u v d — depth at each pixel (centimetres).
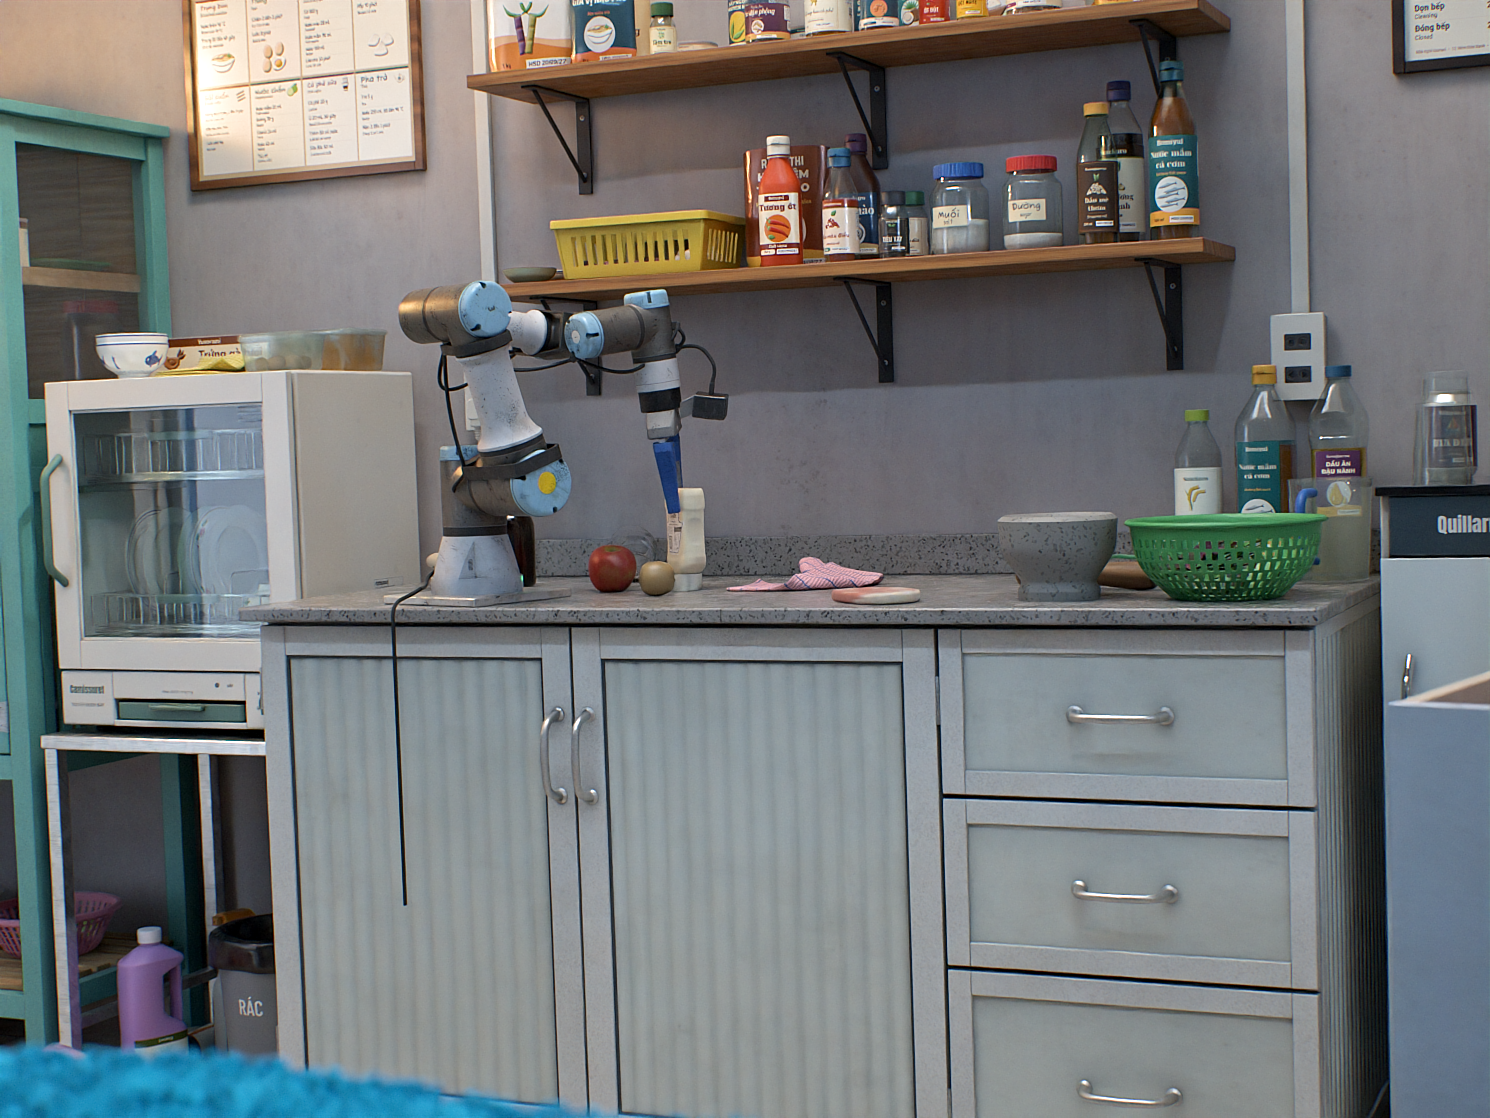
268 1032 352.4
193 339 370.4
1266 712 262.5
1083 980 273.1
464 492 307.9
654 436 312.9
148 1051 361.8
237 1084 59.8
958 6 314.2
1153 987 269.6
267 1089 58.6
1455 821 124.3
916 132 335.6
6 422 356.3
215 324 389.7
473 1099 58.7
